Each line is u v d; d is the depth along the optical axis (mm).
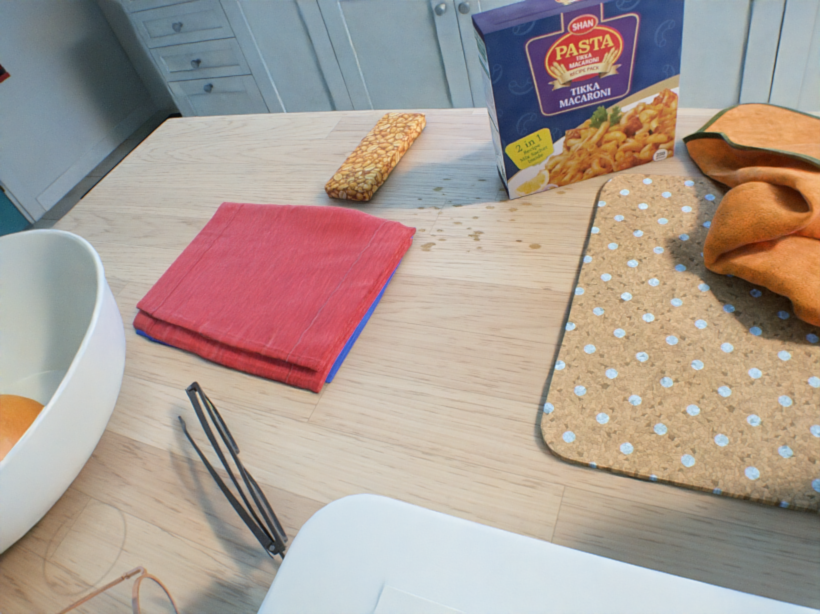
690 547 243
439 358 347
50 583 303
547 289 364
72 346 412
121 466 348
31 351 422
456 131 517
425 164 492
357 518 205
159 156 635
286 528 295
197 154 613
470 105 1807
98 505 331
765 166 371
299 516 298
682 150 426
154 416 369
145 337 426
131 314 449
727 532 243
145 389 388
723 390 284
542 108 380
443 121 535
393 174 493
